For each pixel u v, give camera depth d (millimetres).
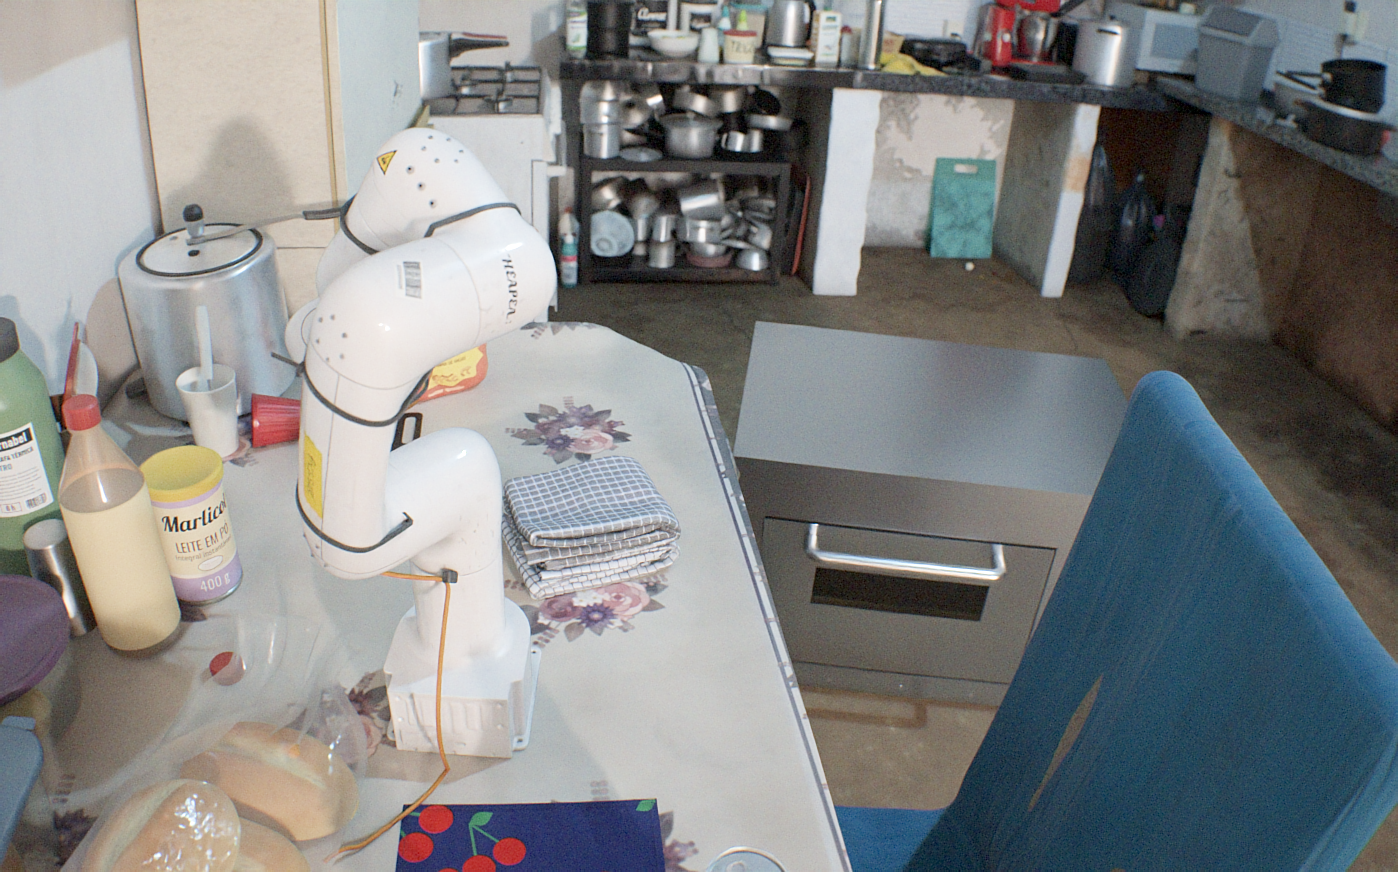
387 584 1015
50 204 1117
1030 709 1003
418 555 775
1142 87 3638
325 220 1485
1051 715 953
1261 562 637
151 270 1198
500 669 814
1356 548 2422
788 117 4131
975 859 1074
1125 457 886
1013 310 3844
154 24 1321
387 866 704
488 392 1406
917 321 3695
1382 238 3078
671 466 1253
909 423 1897
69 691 824
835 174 3674
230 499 1130
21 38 1015
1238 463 727
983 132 4248
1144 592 817
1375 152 2720
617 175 4164
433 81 2668
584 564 1023
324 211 1357
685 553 1092
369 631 947
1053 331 3677
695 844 745
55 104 1115
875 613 1865
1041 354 2212
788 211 4025
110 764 756
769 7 3873
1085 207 4036
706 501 1178
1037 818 927
